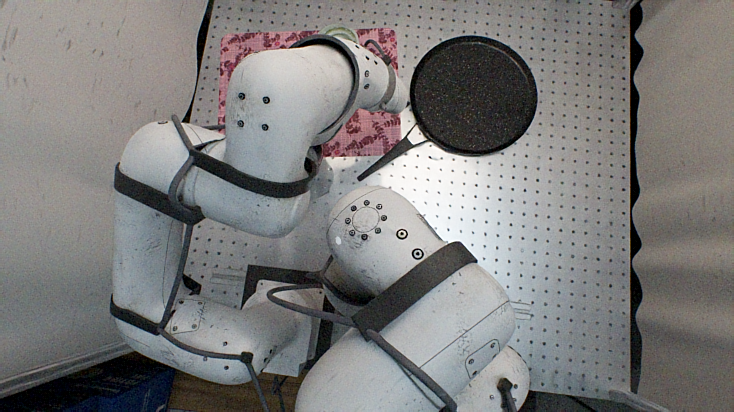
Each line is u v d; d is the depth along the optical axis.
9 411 0.859
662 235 0.637
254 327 0.388
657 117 0.677
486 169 0.715
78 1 0.462
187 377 1.320
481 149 0.717
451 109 0.731
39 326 0.478
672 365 0.589
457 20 0.768
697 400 0.537
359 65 0.377
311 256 0.689
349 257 0.248
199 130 0.307
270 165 0.265
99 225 0.540
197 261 0.689
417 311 0.215
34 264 0.441
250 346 0.369
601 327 0.665
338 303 0.370
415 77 0.738
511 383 0.341
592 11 0.769
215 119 0.735
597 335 0.666
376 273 0.233
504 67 0.745
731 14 0.541
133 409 1.096
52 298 0.486
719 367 0.511
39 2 0.420
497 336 0.213
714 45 0.574
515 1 0.774
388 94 0.496
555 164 0.716
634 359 0.767
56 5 0.438
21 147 0.418
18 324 0.449
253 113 0.248
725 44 0.556
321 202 0.706
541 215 0.699
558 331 0.667
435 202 0.705
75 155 0.488
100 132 0.525
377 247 0.234
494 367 0.360
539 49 0.756
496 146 0.717
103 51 0.518
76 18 0.466
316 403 0.211
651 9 0.742
